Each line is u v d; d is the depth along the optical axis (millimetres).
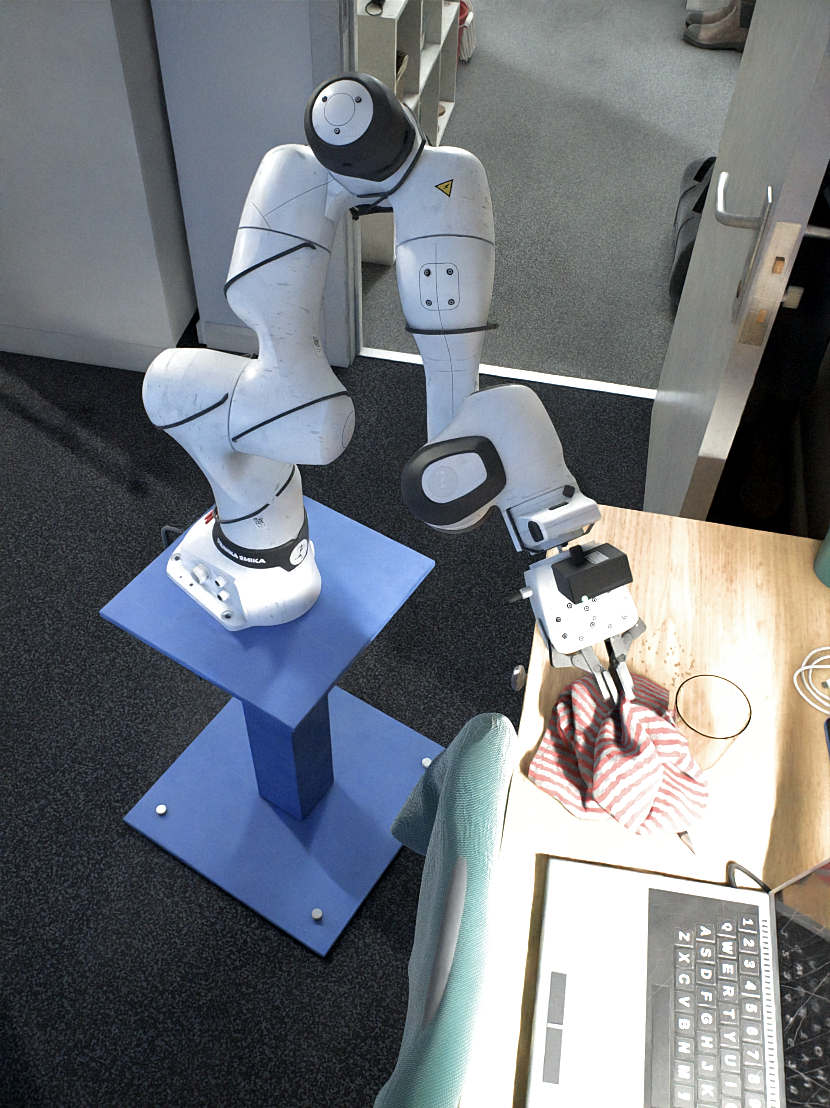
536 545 1112
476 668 2117
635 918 1012
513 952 1004
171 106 2293
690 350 2001
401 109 1086
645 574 1323
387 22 2527
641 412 2645
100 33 2042
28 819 1878
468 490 1089
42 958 1715
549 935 1000
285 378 1152
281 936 1749
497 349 2801
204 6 2111
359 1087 1597
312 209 1155
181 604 1443
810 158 1255
